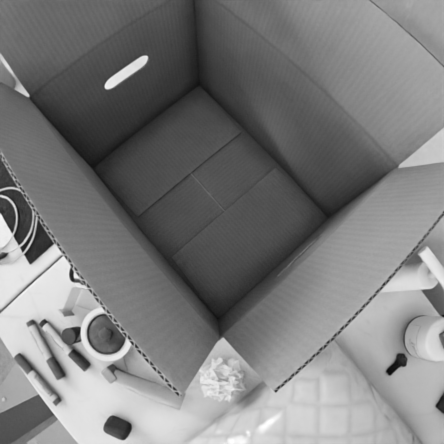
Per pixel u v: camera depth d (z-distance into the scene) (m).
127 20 0.450
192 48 0.620
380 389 0.636
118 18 0.437
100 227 0.329
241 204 0.703
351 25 0.331
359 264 0.294
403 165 0.638
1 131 0.282
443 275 0.442
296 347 0.256
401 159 0.398
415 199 0.310
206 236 0.690
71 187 0.339
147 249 0.420
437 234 0.676
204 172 0.720
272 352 0.273
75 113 0.538
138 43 0.507
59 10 0.368
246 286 0.671
